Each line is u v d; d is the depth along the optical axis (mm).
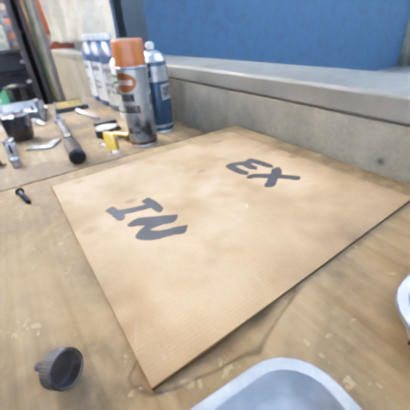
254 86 563
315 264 245
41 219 338
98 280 244
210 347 188
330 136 464
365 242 271
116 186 391
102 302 228
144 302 221
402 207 316
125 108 602
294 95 491
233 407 143
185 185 382
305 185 363
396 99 362
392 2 5278
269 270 242
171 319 207
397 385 165
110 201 357
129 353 191
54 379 169
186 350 186
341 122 440
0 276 260
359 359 178
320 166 407
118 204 350
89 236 298
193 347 188
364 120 409
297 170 400
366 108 397
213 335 194
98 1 1098
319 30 4510
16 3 2378
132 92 577
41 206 364
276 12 3903
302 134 510
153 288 233
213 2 3353
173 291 229
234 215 315
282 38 4148
